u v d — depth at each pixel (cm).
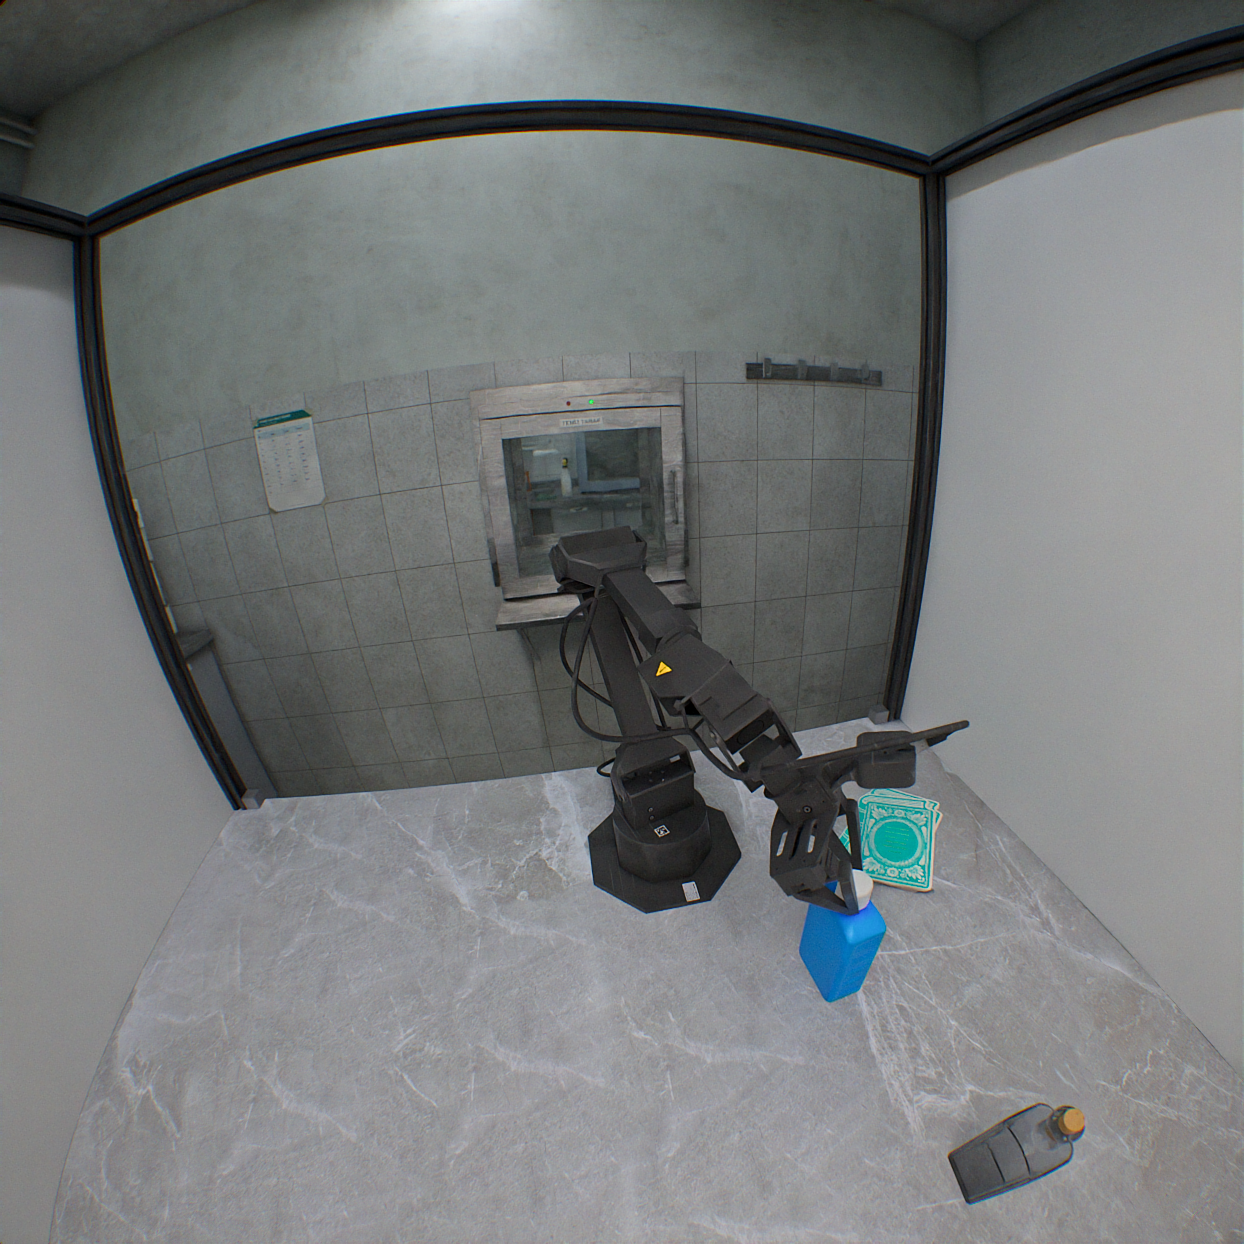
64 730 35.5
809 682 199.1
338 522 135.3
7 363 24.3
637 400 125.8
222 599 133.0
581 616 126.5
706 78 103.9
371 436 128.4
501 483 124.4
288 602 140.1
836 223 130.9
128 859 41.5
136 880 41.8
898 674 88.3
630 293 129.5
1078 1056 33.2
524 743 181.2
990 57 102.1
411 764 174.1
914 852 62.1
